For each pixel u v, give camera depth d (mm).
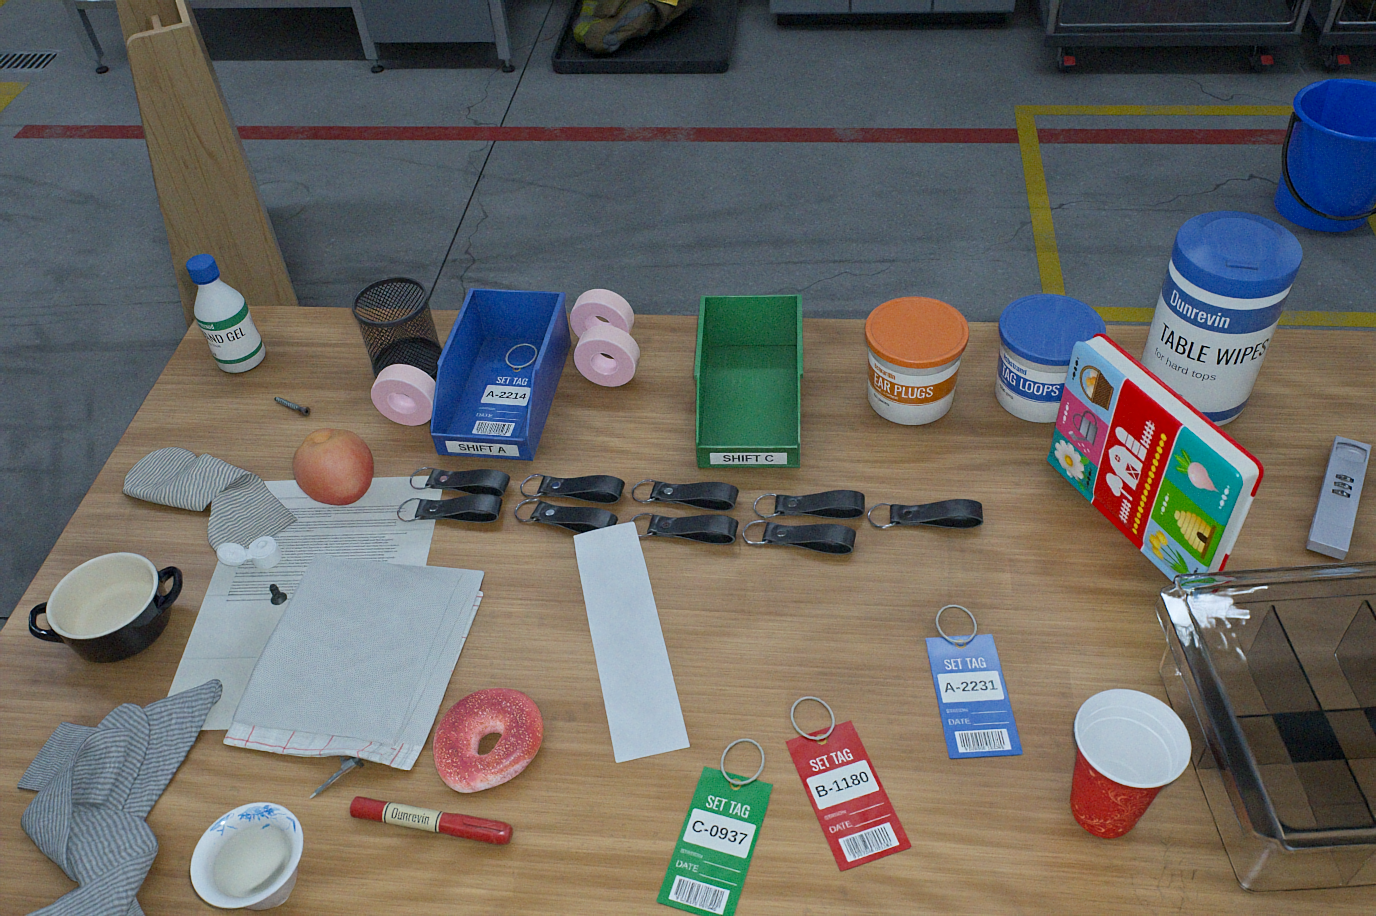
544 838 938
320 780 986
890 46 3578
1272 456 1174
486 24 3490
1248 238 1097
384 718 1014
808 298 2757
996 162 3105
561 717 1015
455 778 960
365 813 947
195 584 1143
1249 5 3329
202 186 2394
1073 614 1057
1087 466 1121
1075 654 1027
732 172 3149
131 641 1068
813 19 3690
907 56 3529
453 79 3601
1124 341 1306
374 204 3146
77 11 3621
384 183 3215
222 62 3772
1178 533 1033
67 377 2721
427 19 3499
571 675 1044
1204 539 1005
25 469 2516
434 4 3463
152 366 2730
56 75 3780
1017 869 897
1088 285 2728
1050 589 1077
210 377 1358
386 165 3279
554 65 3567
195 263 1276
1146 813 922
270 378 1351
